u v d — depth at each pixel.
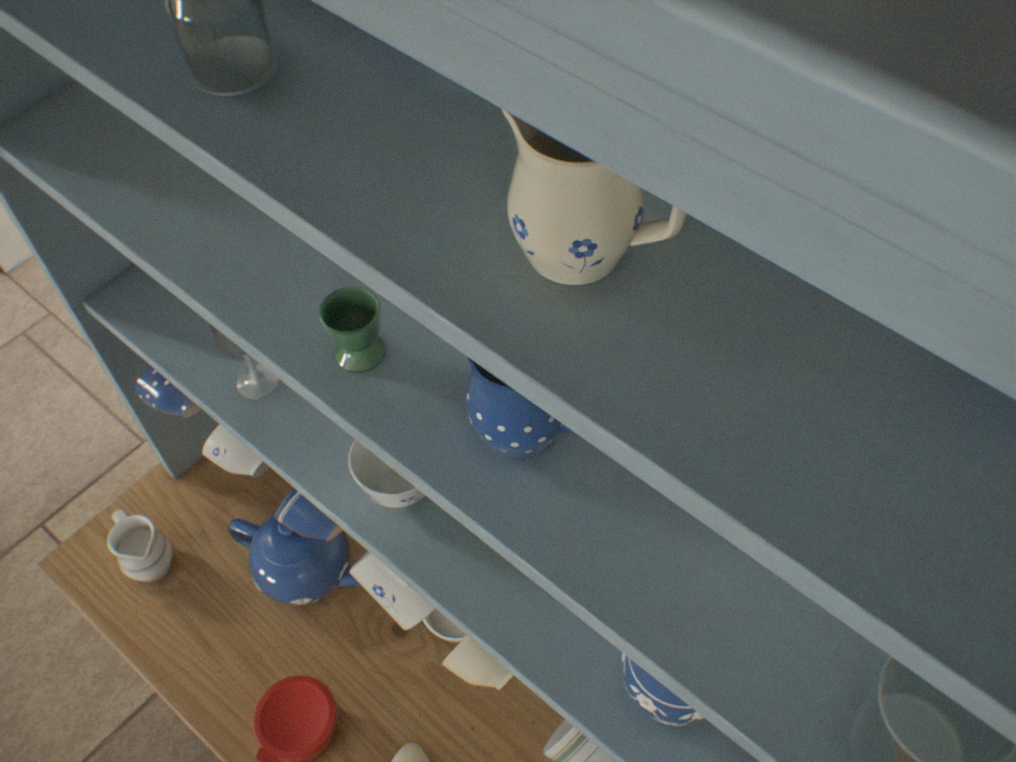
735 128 0.271
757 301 0.562
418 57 0.387
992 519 0.483
